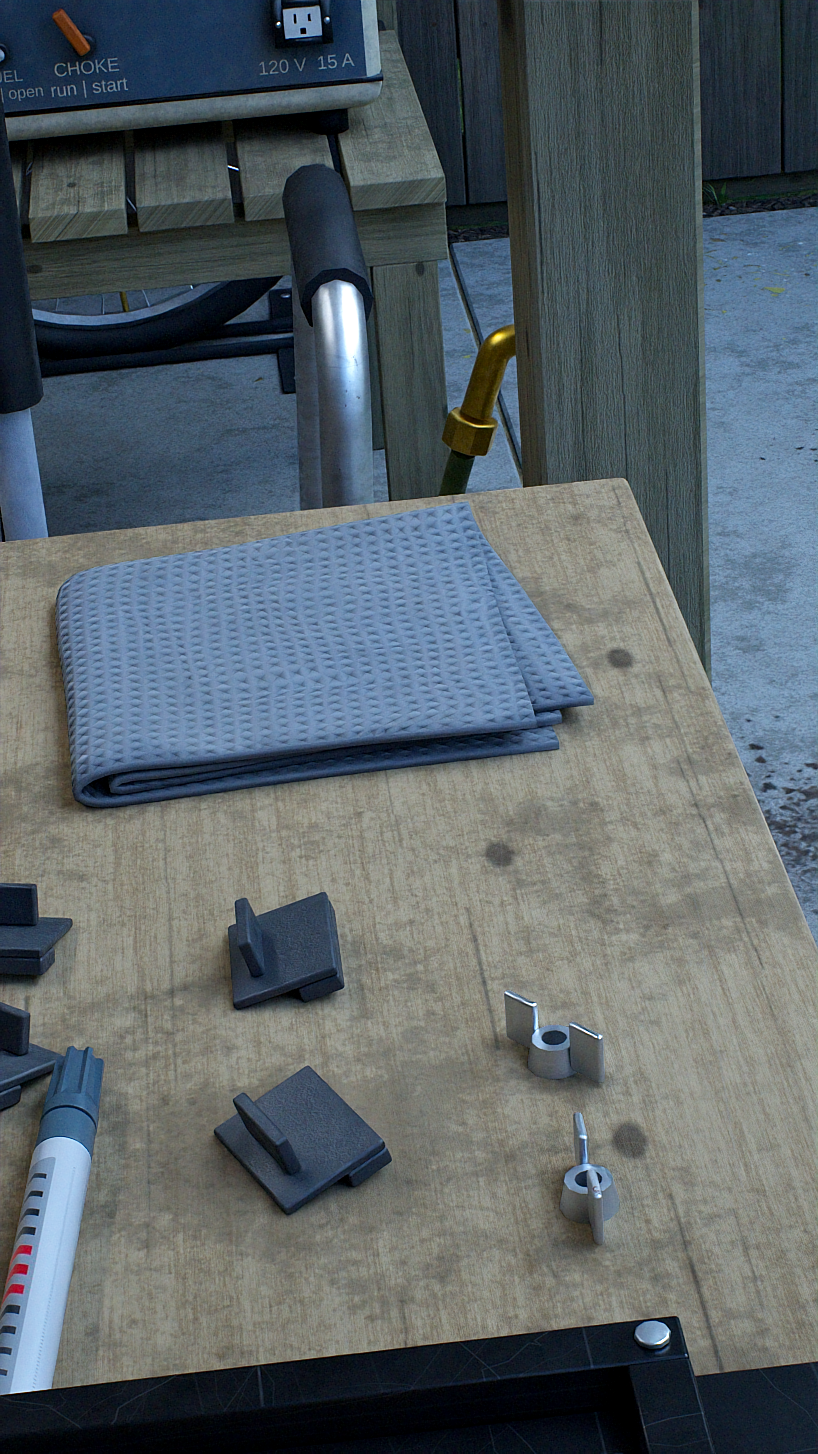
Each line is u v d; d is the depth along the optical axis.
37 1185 0.684
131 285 2.513
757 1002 0.755
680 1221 0.677
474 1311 0.654
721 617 2.658
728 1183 0.688
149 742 0.878
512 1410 0.603
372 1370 0.604
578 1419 0.603
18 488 1.415
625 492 1.050
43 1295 0.648
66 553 1.038
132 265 2.504
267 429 3.142
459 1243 0.676
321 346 1.119
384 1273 0.668
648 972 0.771
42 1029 0.768
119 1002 0.777
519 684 0.896
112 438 3.152
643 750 0.879
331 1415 0.599
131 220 2.502
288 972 0.770
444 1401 0.600
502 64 1.440
